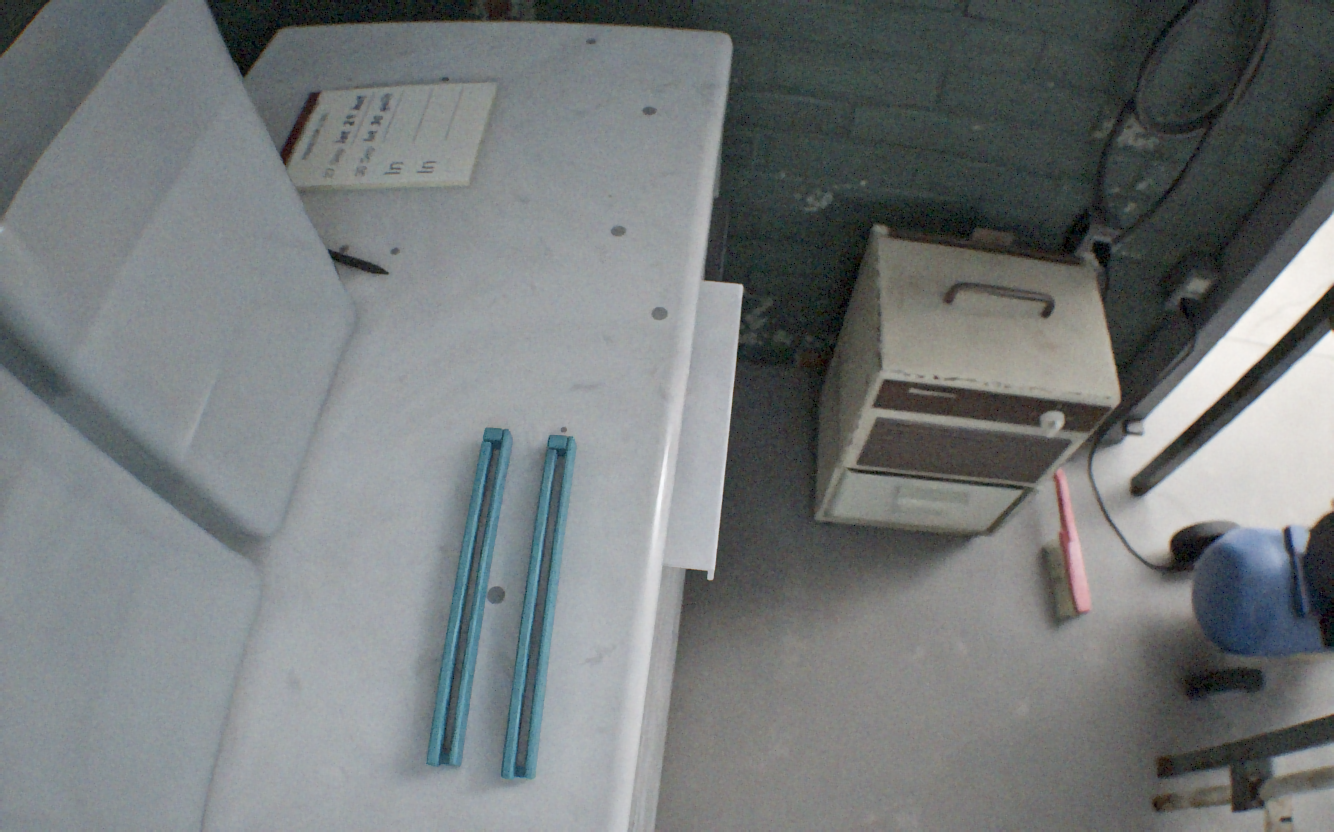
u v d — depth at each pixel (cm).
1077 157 100.8
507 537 49.7
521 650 44.6
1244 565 110.1
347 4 91.4
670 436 53.7
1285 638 106.5
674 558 51.2
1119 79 88.1
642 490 51.4
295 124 68.2
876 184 112.2
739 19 90.2
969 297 100.4
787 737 124.0
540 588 48.1
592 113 69.5
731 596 135.7
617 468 52.2
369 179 64.3
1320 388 159.9
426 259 60.7
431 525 49.9
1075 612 129.4
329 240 61.8
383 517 50.1
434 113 68.5
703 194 64.7
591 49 74.5
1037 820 116.6
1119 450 150.7
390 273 60.0
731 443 150.1
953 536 141.5
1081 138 98.0
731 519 142.6
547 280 59.7
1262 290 104.8
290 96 71.7
